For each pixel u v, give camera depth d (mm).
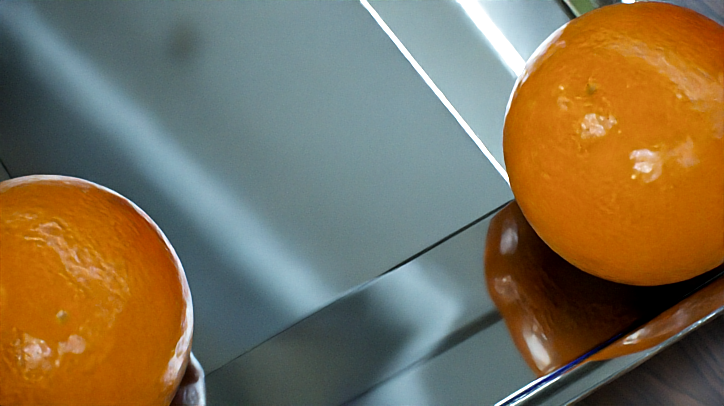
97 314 554
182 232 653
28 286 551
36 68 688
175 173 665
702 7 701
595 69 587
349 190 660
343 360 630
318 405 623
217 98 680
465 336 635
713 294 622
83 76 686
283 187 661
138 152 670
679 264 600
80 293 553
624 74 583
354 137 671
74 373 553
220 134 673
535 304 641
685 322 617
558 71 595
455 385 626
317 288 642
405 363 631
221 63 688
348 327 635
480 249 649
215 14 699
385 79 683
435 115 675
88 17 699
